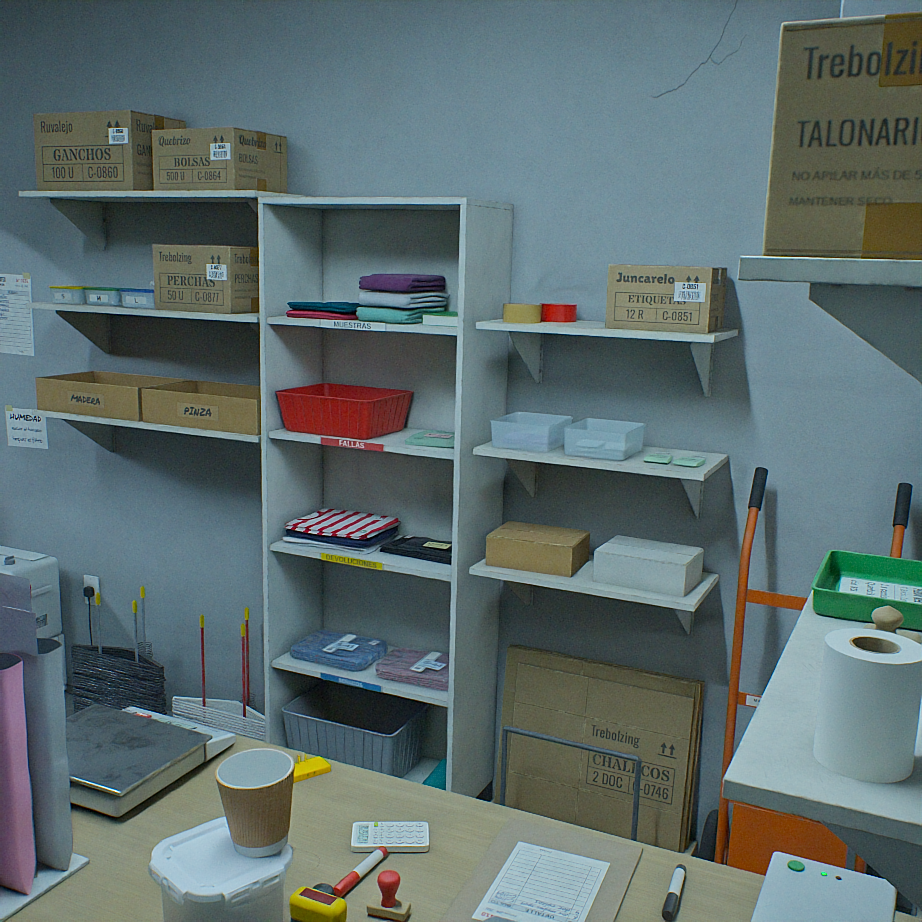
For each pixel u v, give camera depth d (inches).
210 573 145.41
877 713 32.98
